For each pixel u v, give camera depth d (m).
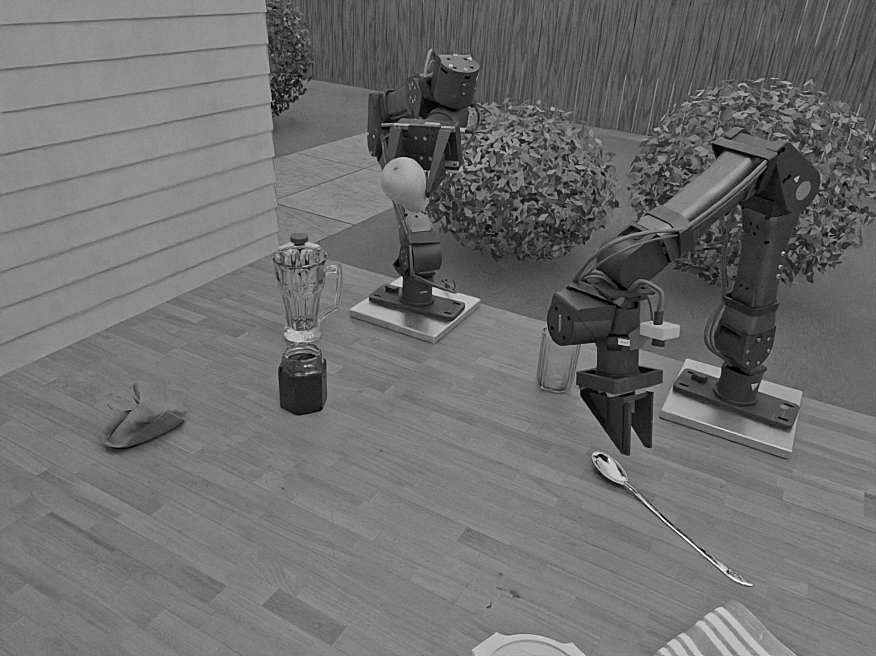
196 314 1.364
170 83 2.477
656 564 0.860
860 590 0.843
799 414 1.169
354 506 0.920
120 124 2.354
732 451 1.070
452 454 1.026
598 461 1.024
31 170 2.141
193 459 0.986
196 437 1.030
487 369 1.242
